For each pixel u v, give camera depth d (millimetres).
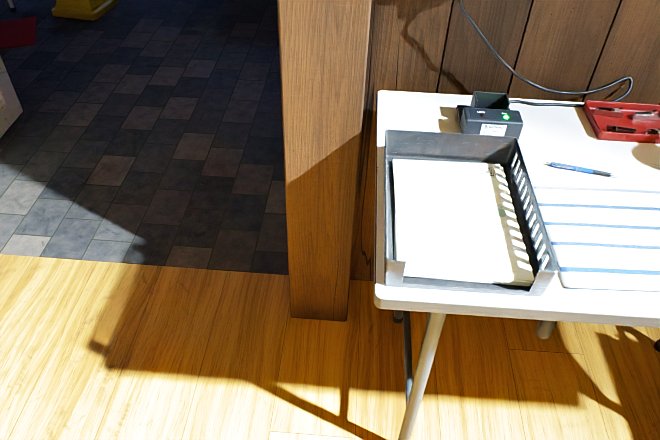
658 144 1143
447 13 1196
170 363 1590
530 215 918
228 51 3042
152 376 1557
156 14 3395
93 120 2512
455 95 1269
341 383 1555
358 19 1037
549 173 1060
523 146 1125
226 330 1679
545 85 1297
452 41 1240
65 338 1644
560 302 827
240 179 2218
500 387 1555
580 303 826
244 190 2168
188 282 1816
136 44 3087
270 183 2203
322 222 1416
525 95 1319
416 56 1272
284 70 1123
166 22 3310
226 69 2890
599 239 918
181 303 1751
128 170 2246
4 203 2082
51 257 1884
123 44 3084
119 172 2235
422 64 1285
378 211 969
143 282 1811
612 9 1161
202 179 2213
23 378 1541
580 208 975
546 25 1197
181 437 1428
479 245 895
